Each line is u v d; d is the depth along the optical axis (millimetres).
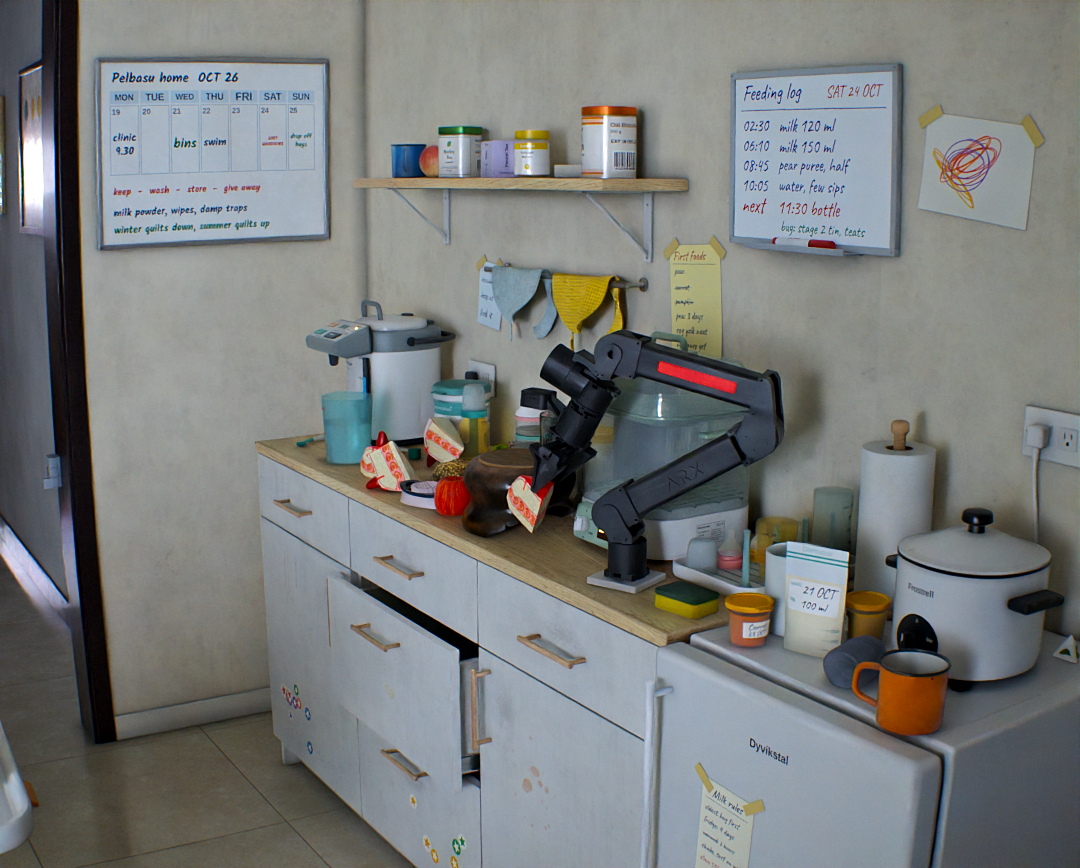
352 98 3509
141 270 3269
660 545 2153
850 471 2154
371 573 2665
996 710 1538
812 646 1738
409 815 2649
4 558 5076
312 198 3484
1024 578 1582
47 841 2841
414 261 3377
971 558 1599
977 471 1923
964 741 1454
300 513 2885
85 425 3242
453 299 3224
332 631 2734
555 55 2743
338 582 2676
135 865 2765
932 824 1440
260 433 3529
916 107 1941
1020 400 1841
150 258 3277
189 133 3264
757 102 2227
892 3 1950
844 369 2141
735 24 2262
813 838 1558
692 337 2464
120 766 3265
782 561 1796
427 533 2424
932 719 1471
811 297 2188
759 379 1902
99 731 3386
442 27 3135
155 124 3209
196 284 3358
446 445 2830
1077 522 1773
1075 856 1657
